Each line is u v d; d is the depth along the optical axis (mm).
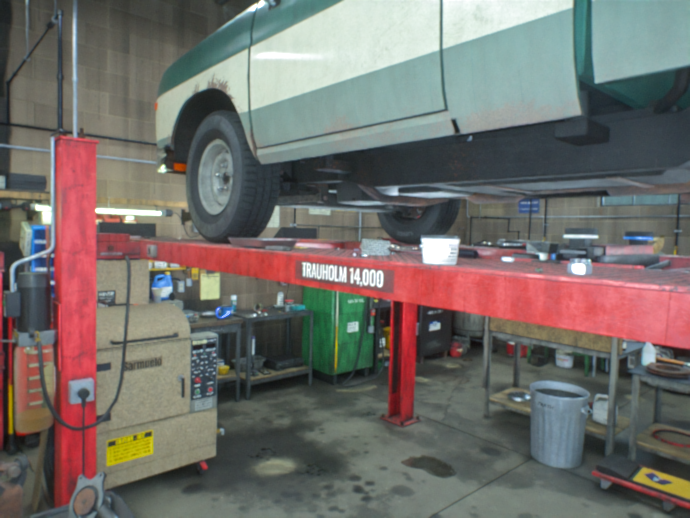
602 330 1022
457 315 7977
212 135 2713
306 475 3719
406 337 4733
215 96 2812
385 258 1632
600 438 4550
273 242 2126
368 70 1705
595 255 1767
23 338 2657
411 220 3860
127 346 3240
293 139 2104
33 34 4268
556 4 1210
